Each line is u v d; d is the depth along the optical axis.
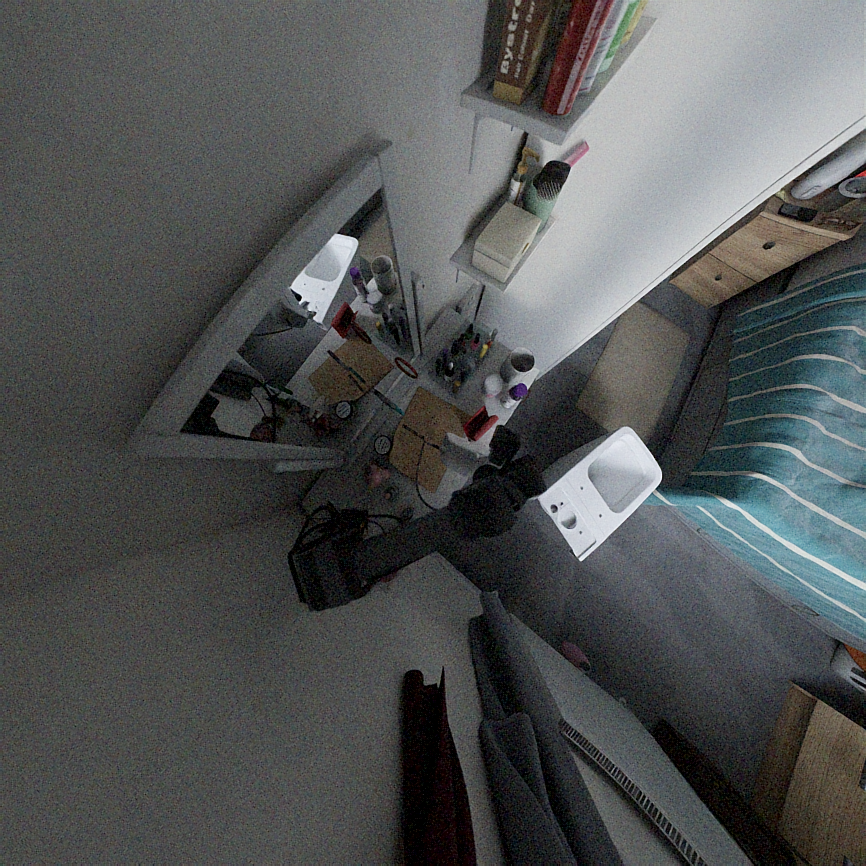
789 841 0.876
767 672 1.026
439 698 0.439
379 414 0.729
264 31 0.132
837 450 0.685
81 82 0.101
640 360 1.404
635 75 0.326
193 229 0.170
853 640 0.908
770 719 0.995
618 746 0.629
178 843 0.163
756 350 0.971
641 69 0.319
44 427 0.153
